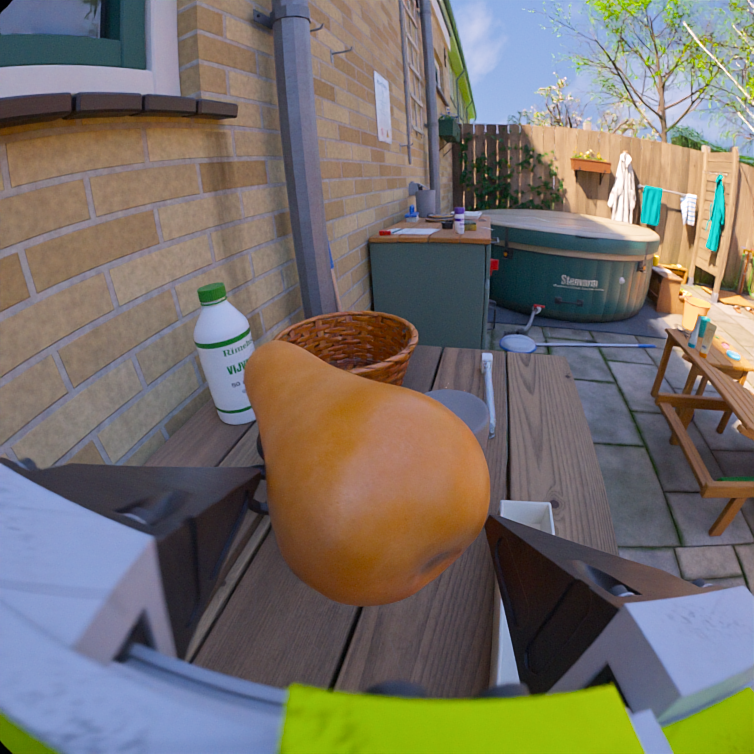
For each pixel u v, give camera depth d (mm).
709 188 3097
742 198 3072
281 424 104
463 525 86
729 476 1215
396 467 81
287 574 308
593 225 2723
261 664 230
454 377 600
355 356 669
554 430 464
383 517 78
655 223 3639
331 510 77
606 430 1622
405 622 264
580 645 51
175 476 74
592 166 3532
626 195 3609
